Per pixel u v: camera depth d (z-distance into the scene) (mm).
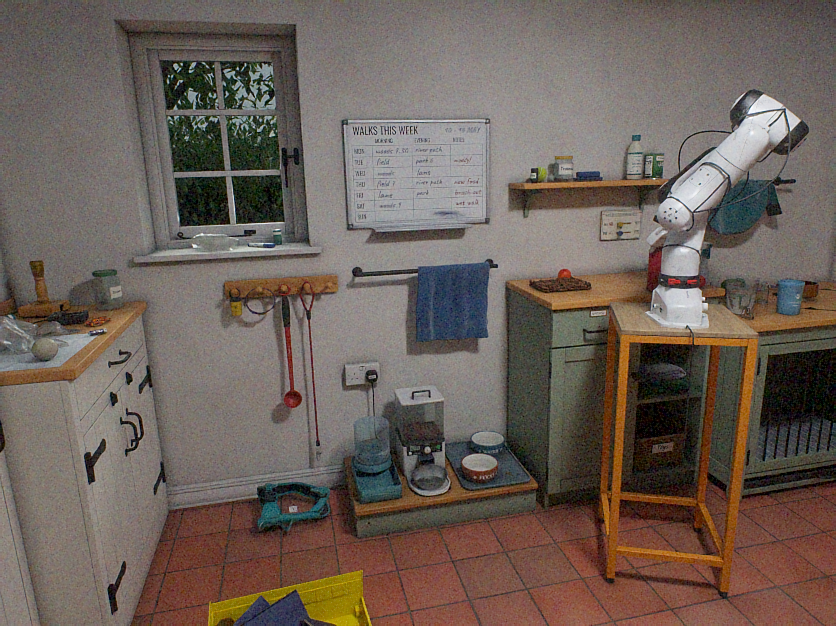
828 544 2118
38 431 1480
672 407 2621
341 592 1814
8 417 1456
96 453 1627
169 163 2350
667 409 2658
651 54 2489
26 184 2072
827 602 1842
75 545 1567
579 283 2336
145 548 2047
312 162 2275
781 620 1774
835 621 1765
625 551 1911
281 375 2439
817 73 2691
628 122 2535
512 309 2545
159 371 2322
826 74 2703
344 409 2536
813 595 1873
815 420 2839
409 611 1851
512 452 2682
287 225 2509
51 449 1497
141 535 2007
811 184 2820
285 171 2418
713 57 2557
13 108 2012
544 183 2333
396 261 2440
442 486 2307
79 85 2041
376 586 1963
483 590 1932
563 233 2583
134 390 2061
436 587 1951
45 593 1578
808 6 2605
